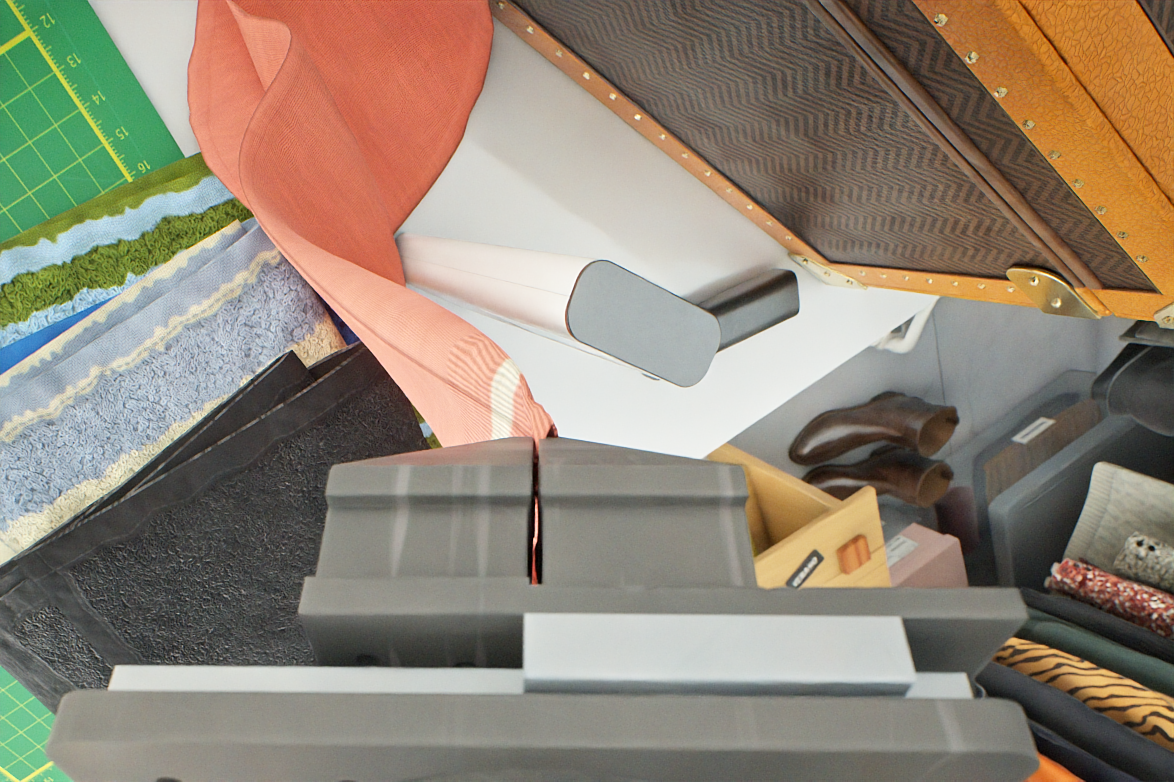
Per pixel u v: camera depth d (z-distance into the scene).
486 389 0.187
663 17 0.226
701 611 0.086
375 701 0.081
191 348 0.264
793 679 0.081
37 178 0.264
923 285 0.316
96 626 0.286
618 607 0.086
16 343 0.268
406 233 0.304
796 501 1.304
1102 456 1.535
